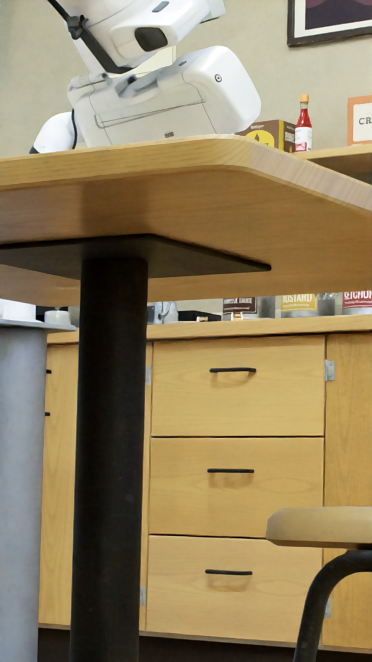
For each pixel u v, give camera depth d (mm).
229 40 5053
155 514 4339
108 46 1548
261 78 4975
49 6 5465
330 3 4850
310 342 4128
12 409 4026
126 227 1673
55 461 4539
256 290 2149
